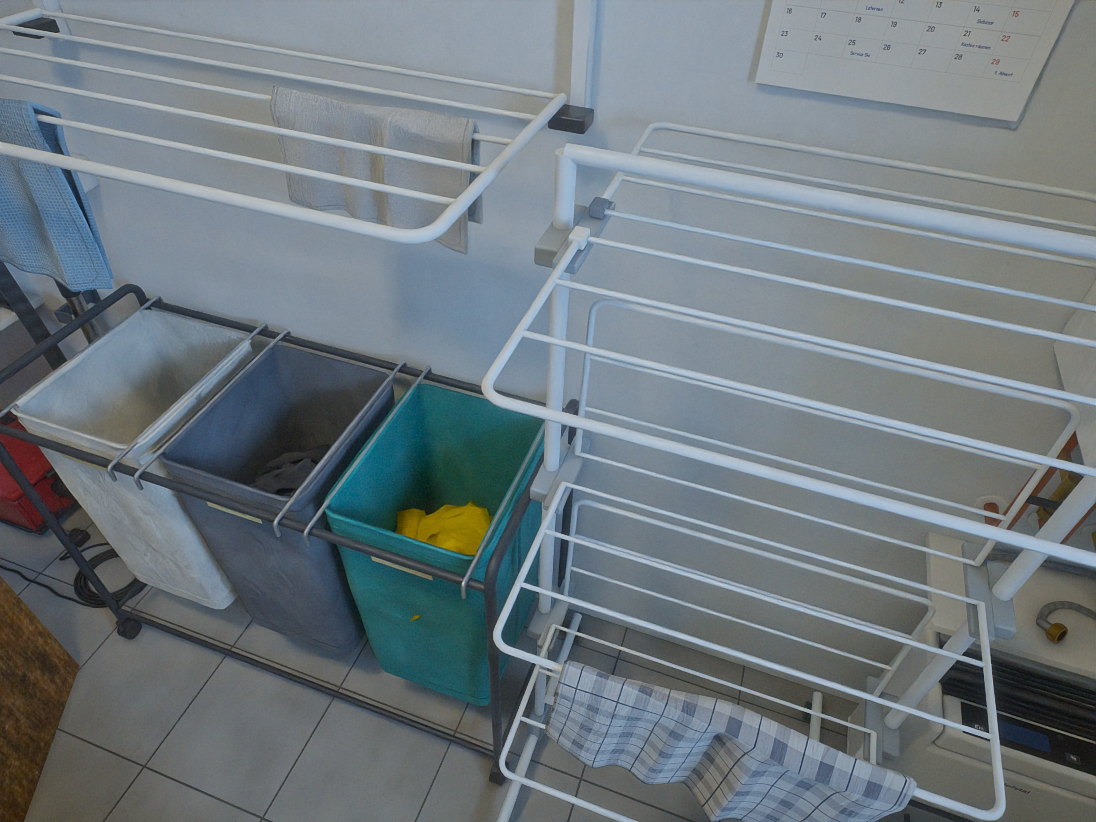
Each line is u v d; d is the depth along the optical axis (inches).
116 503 54.52
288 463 55.93
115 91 49.21
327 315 56.79
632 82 37.34
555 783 61.10
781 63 34.05
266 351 55.38
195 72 46.01
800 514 36.79
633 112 38.34
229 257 56.21
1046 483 40.99
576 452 39.28
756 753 28.08
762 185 25.03
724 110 36.72
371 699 65.90
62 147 34.68
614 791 60.87
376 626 53.87
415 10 38.68
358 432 50.42
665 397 50.60
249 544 51.31
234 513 48.38
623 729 31.21
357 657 68.81
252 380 55.34
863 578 55.89
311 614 56.06
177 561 58.16
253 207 27.84
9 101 32.76
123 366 58.94
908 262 38.64
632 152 33.24
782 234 39.98
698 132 35.57
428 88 41.37
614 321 47.77
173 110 34.22
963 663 49.59
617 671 68.59
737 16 33.78
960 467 46.13
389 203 36.29
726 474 53.51
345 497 47.67
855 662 63.21
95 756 61.42
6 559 75.34
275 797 59.64
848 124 35.21
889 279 39.61
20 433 48.66
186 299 61.42
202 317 58.98
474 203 36.19
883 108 34.25
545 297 24.67
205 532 52.48
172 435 48.79
